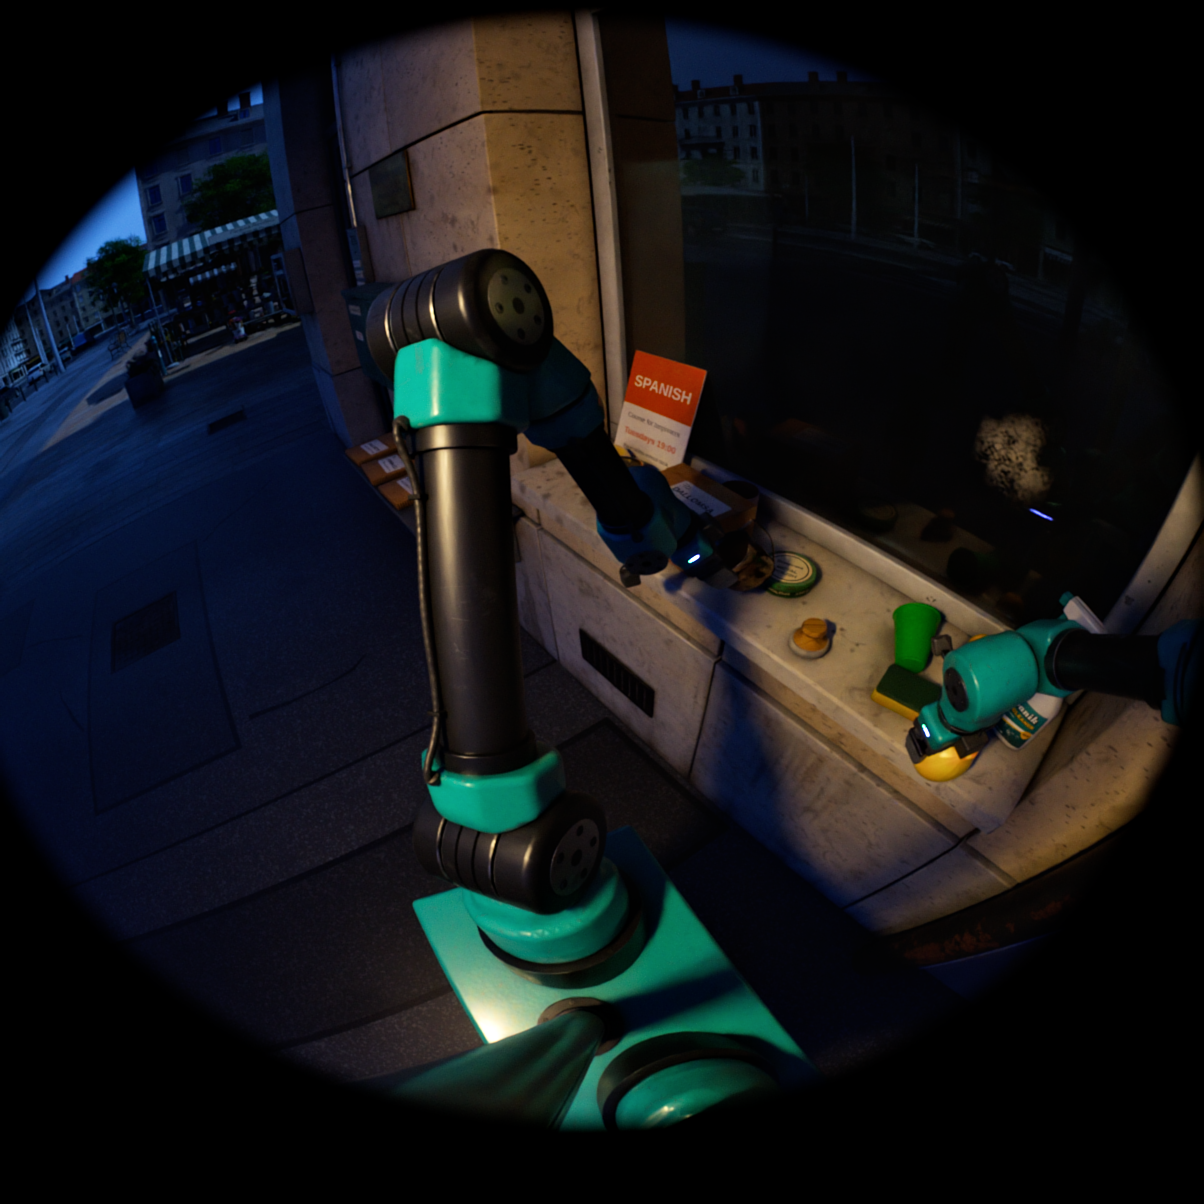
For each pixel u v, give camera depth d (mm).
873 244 1340
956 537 1684
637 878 551
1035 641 382
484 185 849
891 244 1288
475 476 362
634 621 1254
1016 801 537
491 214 890
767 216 1598
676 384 1109
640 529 608
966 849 657
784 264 1794
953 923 622
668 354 1752
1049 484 1586
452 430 350
